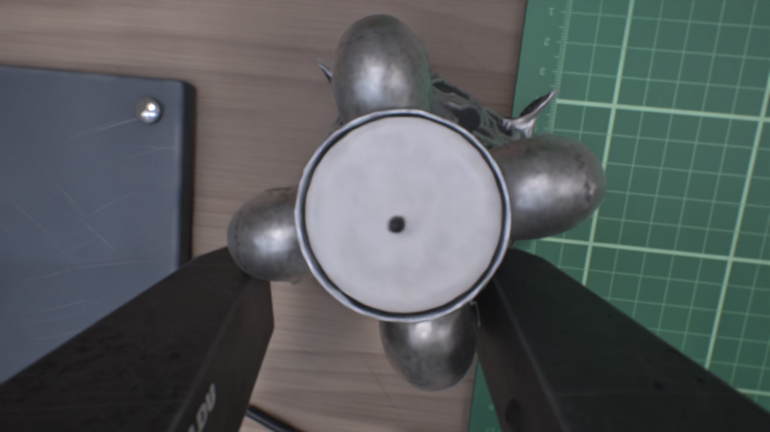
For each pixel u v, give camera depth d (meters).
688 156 0.153
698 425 0.061
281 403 0.183
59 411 0.061
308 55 0.161
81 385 0.065
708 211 0.155
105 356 0.071
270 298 0.112
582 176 0.077
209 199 0.172
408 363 0.084
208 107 0.167
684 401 0.064
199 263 0.099
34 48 0.169
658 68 0.150
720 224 0.156
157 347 0.073
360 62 0.078
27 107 0.162
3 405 0.061
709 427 0.060
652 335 0.079
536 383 0.069
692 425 0.060
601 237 0.159
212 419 0.072
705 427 0.060
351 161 0.079
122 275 0.169
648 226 0.158
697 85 0.150
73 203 0.166
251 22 0.161
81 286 0.171
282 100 0.165
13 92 0.162
